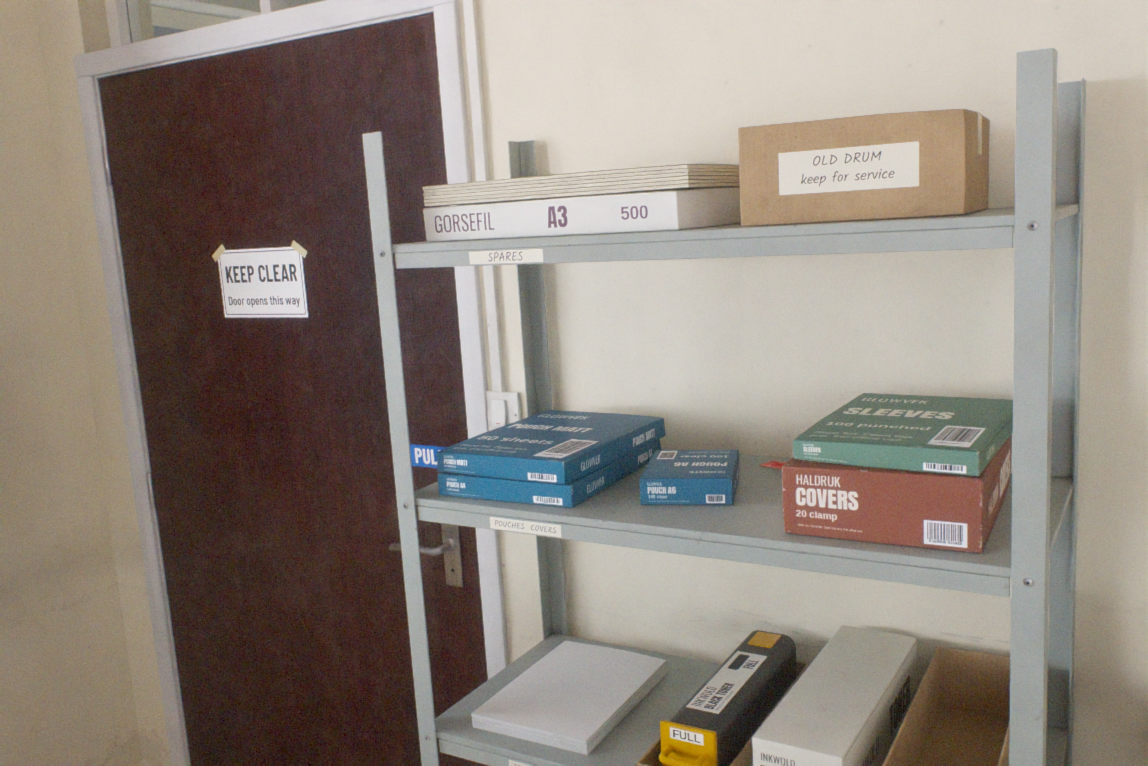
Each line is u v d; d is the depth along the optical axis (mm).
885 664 1475
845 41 1488
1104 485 1414
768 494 1424
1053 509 1281
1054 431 1416
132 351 2471
